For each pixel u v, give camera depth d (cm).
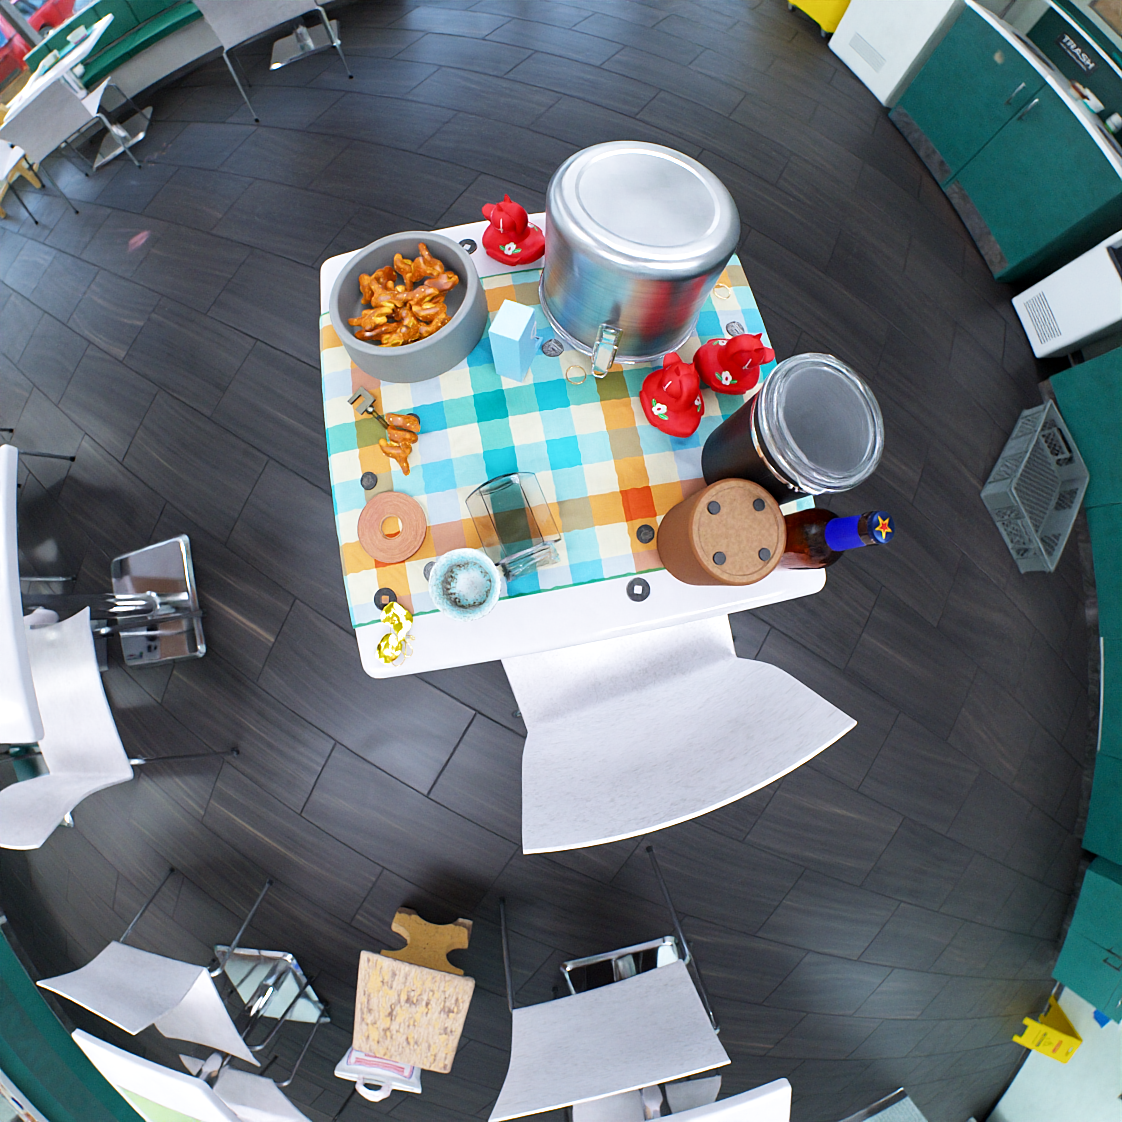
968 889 126.2
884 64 118.2
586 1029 71.4
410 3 142.1
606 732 74.2
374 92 138.4
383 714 129.8
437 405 55.2
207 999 82.2
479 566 52.7
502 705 129.9
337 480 54.9
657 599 54.5
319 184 136.2
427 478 54.9
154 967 77.6
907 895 126.6
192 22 106.3
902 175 137.5
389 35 140.5
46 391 134.0
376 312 49.2
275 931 126.7
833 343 133.7
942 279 135.3
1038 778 127.7
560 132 136.8
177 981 75.4
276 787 128.8
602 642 86.4
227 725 129.5
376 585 54.5
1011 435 131.6
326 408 55.4
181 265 135.4
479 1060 124.5
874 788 128.5
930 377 133.5
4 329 135.8
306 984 120.3
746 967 126.1
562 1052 66.2
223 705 129.7
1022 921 124.4
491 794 128.9
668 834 128.4
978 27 53.2
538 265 56.0
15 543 58.2
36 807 65.1
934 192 137.4
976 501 131.9
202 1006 81.8
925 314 134.5
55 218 138.3
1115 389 89.9
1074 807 126.7
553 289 48.6
